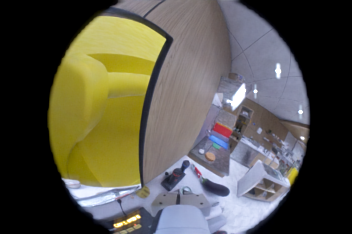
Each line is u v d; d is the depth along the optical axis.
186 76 0.243
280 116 1.020
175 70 0.193
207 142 1.255
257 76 0.787
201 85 0.366
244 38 0.284
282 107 0.657
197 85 0.333
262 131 1.871
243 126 2.366
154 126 0.232
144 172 0.297
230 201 0.687
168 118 0.273
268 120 1.658
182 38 0.139
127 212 0.112
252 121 2.193
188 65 0.222
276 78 0.360
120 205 0.126
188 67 0.227
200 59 0.254
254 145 1.883
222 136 1.519
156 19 0.058
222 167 0.718
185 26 0.112
